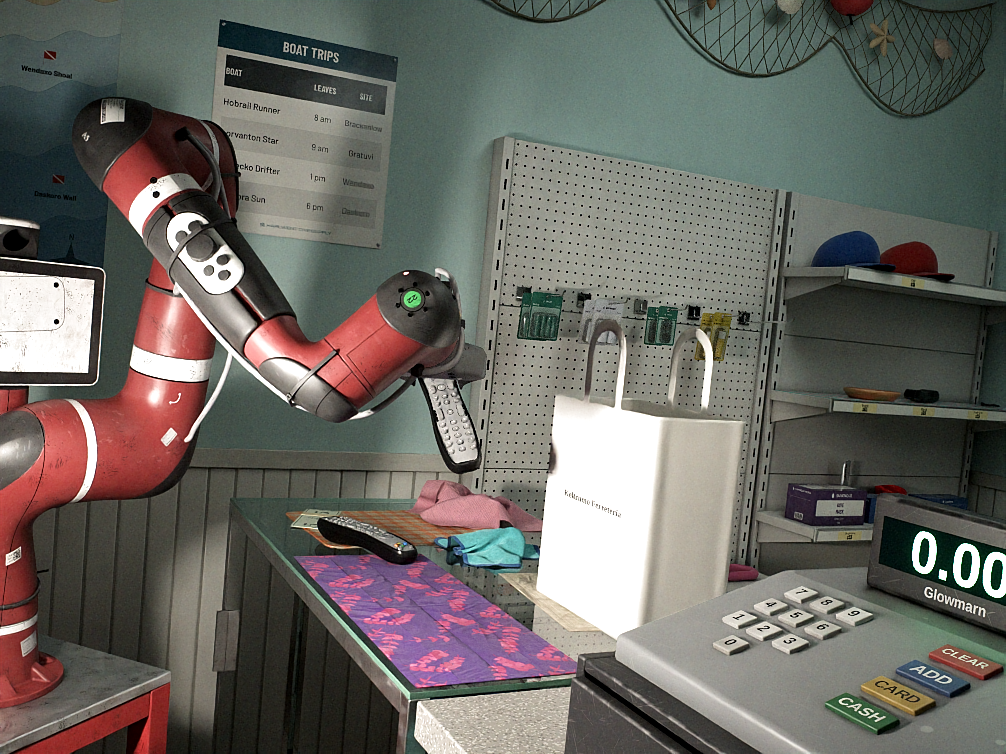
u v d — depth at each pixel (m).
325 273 2.291
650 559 1.216
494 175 2.428
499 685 1.059
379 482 2.401
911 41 3.042
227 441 2.228
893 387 3.076
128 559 2.157
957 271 3.155
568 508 1.380
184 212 1.064
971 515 0.816
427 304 1.023
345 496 2.366
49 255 2.026
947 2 3.096
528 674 1.096
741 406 2.811
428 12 2.340
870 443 3.054
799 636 0.810
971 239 3.170
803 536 2.704
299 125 2.229
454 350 1.148
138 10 2.057
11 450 1.149
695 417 1.361
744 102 2.778
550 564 1.417
